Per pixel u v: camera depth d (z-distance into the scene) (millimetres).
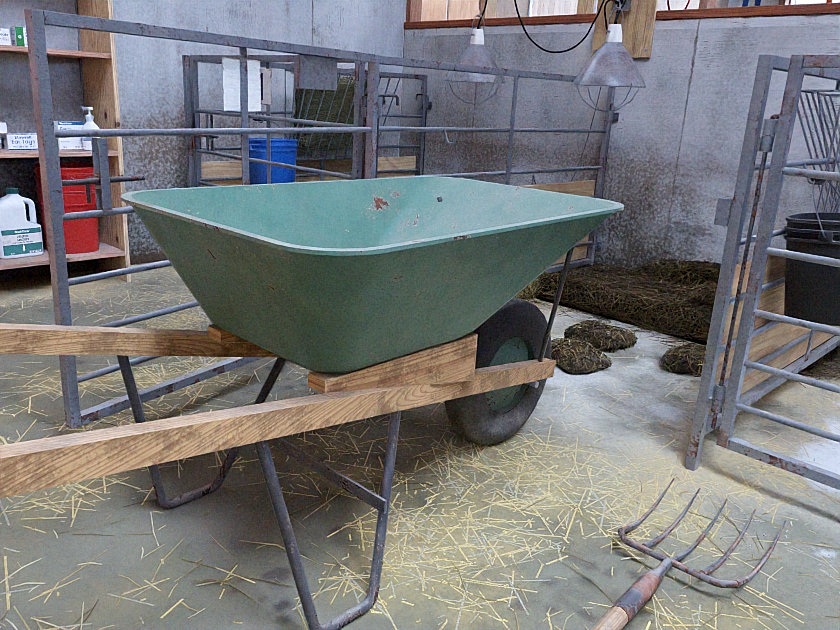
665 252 3331
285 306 1051
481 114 3952
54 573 1263
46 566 1280
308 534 1413
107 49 2852
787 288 1783
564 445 1839
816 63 1408
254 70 1866
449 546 1397
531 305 1772
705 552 1424
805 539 1487
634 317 2876
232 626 1162
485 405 1721
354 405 1142
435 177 1826
